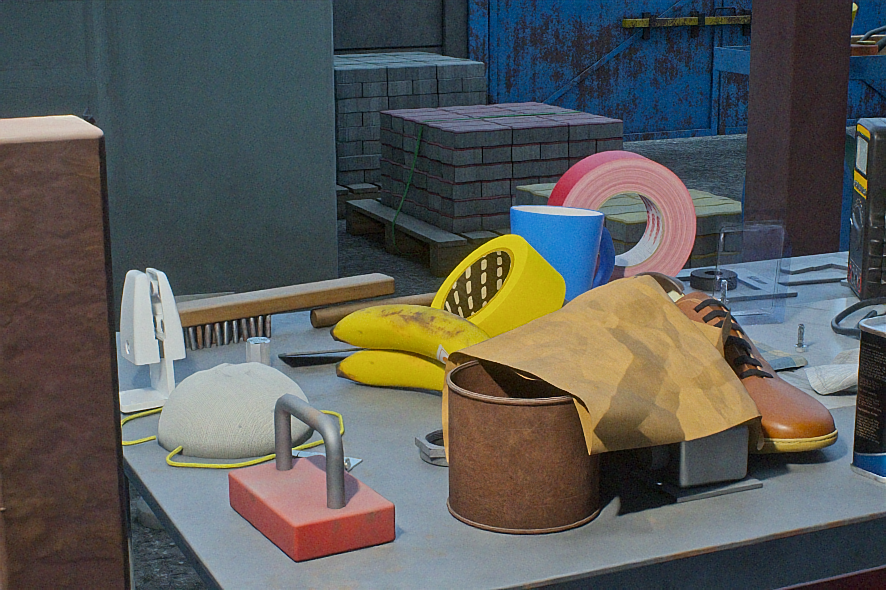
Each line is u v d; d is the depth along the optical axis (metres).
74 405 0.459
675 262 1.584
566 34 7.793
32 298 0.447
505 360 1.014
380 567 0.926
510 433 0.961
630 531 0.979
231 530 0.984
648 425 0.969
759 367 1.147
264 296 1.437
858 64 3.812
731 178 7.317
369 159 6.436
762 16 3.407
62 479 0.462
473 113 5.807
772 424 1.088
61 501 0.464
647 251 1.590
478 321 1.273
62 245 0.447
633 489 1.052
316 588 0.897
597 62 7.889
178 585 2.819
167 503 1.031
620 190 1.554
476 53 7.556
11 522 0.458
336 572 0.920
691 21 8.009
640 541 0.963
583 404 0.961
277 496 0.970
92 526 0.469
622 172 1.550
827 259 1.748
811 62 3.349
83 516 0.467
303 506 0.953
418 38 7.470
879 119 1.560
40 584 0.466
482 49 7.565
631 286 1.070
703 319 1.184
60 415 0.458
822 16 3.335
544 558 0.938
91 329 0.456
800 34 3.321
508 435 0.961
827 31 3.349
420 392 1.274
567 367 0.993
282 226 4.711
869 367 1.058
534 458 0.963
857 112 8.662
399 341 1.247
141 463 1.108
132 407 1.215
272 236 4.706
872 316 1.482
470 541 0.965
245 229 4.666
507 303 1.268
